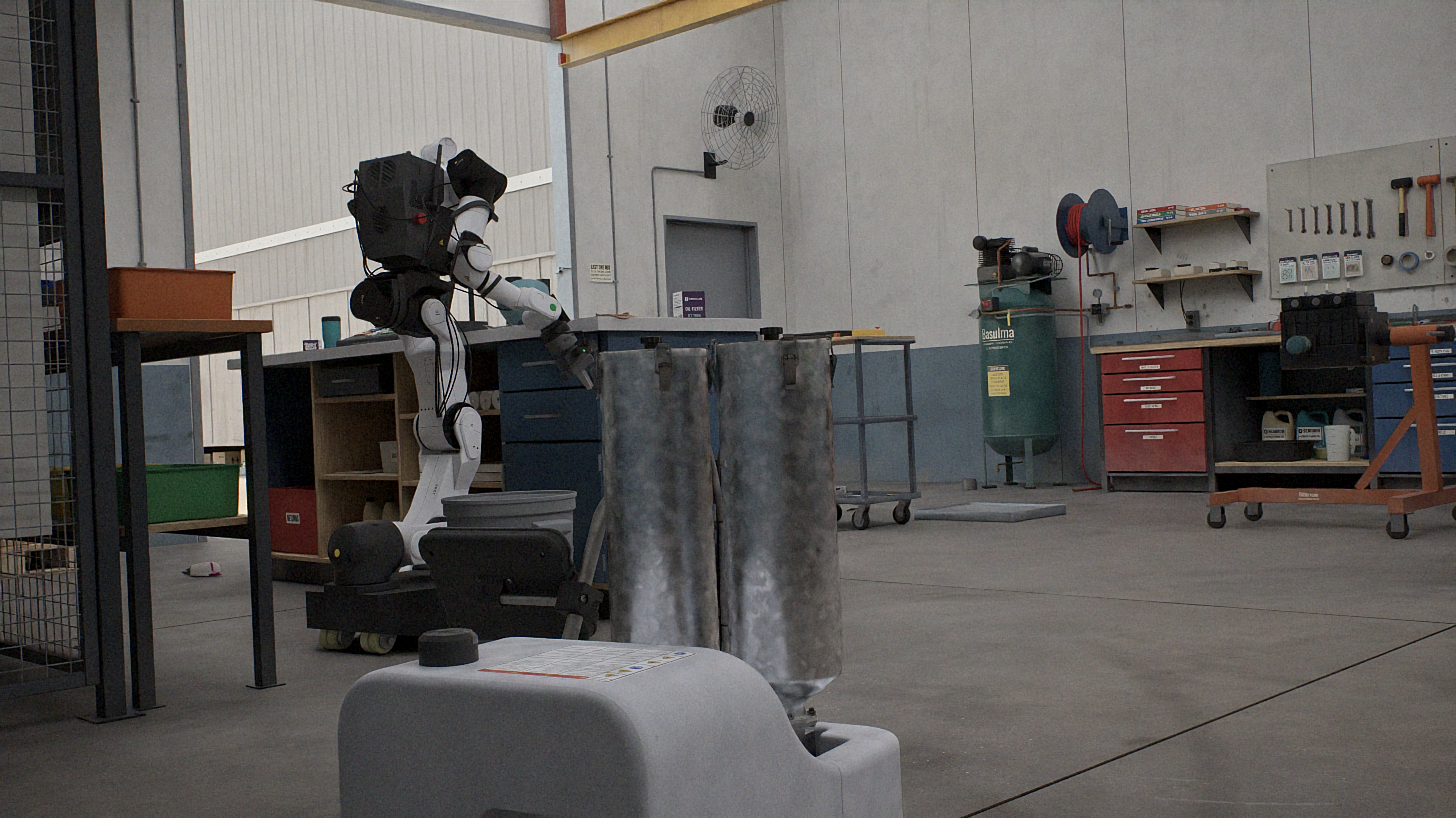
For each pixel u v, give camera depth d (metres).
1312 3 8.575
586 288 10.111
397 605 3.910
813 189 11.448
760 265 11.360
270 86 17.804
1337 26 8.475
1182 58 9.176
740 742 1.569
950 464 10.569
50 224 3.451
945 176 10.525
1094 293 9.597
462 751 1.537
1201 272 9.010
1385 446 5.995
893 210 10.879
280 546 5.881
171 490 3.462
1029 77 9.989
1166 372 8.499
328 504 5.588
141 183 7.923
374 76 16.081
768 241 11.433
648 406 1.935
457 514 3.611
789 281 11.591
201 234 19.278
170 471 3.459
